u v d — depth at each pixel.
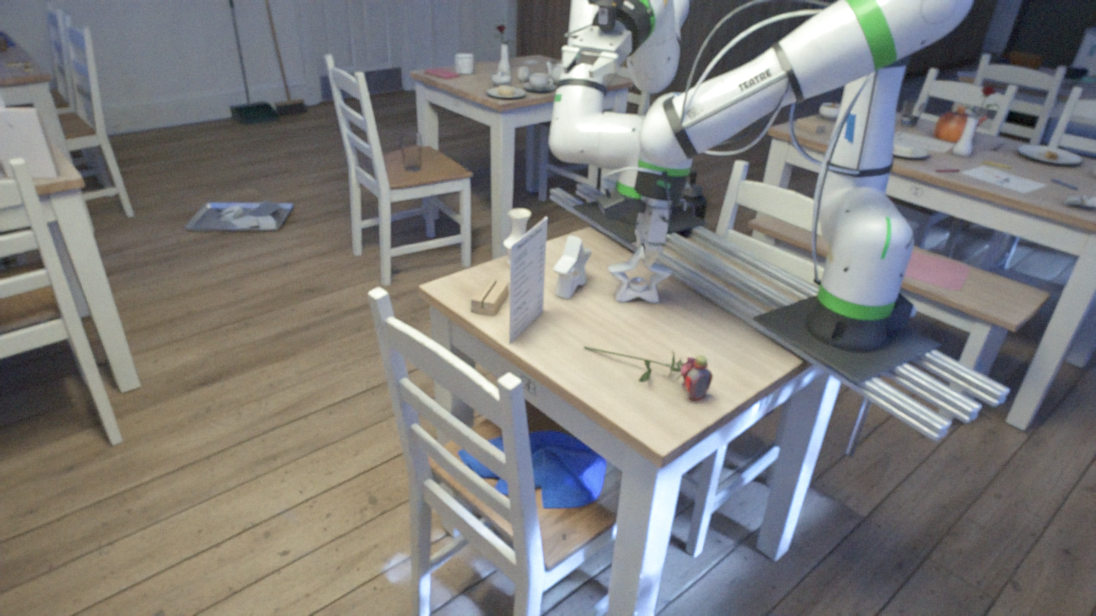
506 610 1.702
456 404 1.647
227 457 2.112
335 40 5.414
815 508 2.031
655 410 1.193
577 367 1.292
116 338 2.256
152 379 2.423
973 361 2.230
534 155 3.938
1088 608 1.776
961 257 3.550
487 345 1.392
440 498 1.427
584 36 1.249
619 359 1.320
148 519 1.896
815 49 1.084
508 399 1.001
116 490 1.981
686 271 1.577
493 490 1.227
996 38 8.770
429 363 1.151
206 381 2.426
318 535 1.874
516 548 1.220
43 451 2.102
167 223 3.509
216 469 2.066
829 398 1.594
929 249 3.635
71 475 2.022
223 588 1.723
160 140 4.600
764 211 1.854
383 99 5.708
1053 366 2.236
